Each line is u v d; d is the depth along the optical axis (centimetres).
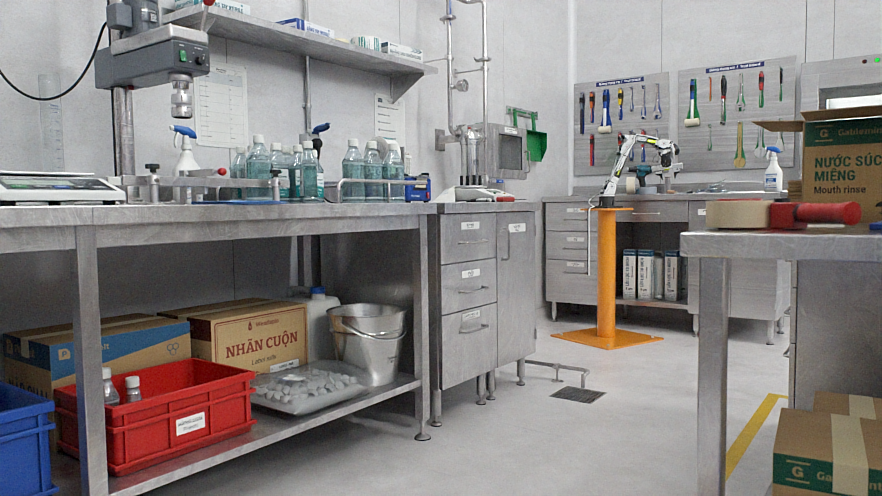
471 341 254.7
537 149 439.5
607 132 470.1
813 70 378.3
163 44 164.7
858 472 102.2
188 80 169.2
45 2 191.5
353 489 192.0
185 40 166.3
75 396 156.7
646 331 420.5
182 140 213.1
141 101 216.5
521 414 258.4
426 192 255.7
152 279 221.4
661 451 218.1
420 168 341.7
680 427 241.0
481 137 349.3
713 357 106.3
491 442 228.5
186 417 162.2
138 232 143.6
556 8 467.3
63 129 196.7
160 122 222.2
